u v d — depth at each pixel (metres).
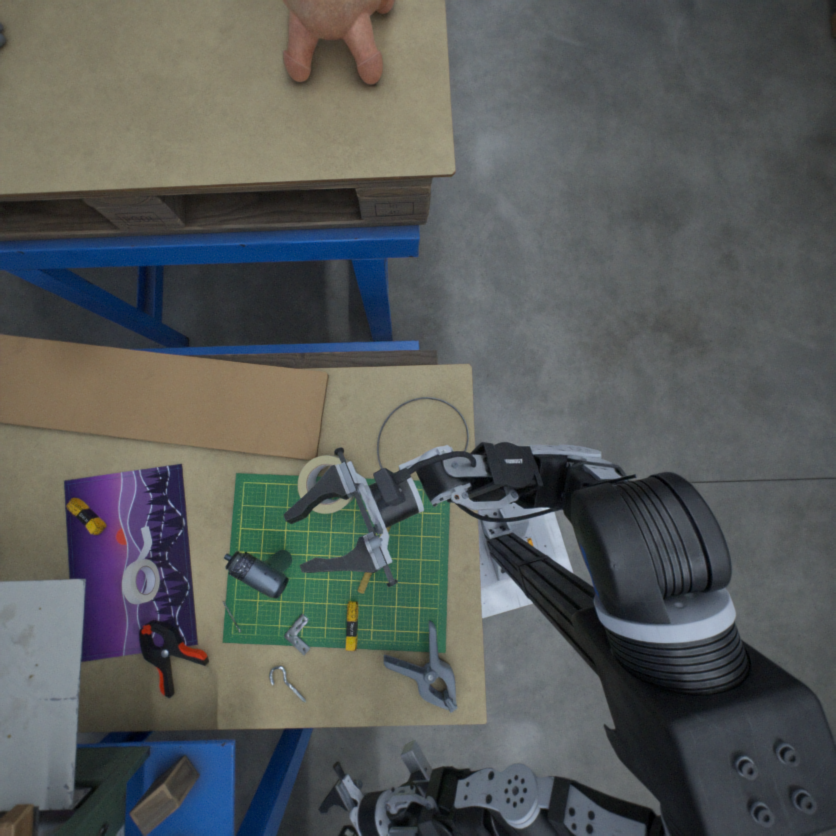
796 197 1.603
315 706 0.793
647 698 0.290
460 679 0.796
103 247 0.836
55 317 1.574
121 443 0.846
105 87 0.707
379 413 0.849
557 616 0.544
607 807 0.400
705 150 1.625
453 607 0.809
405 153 0.691
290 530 0.824
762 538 1.474
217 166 0.691
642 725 0.303
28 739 0.555
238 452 0.843
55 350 0.855
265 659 0.802
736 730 0.259
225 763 0.666
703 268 1.576
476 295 1.572
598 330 1.555
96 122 0.700
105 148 0.695
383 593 0.811
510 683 1.430
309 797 1.397
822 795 0.255
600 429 1.517
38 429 0.851
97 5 0.723
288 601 0.810
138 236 0.838
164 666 0.786
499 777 0.486
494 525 1.006
